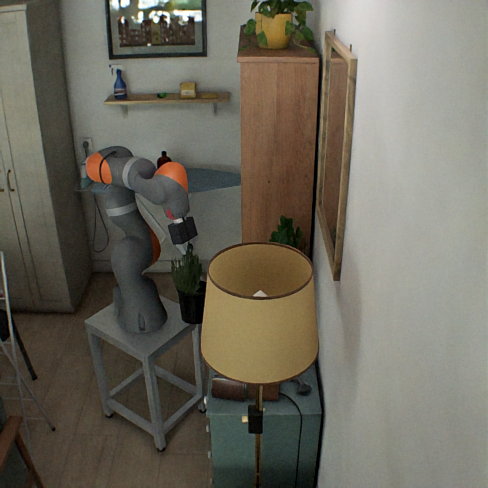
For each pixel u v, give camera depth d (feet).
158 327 8.486
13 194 10.792
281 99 6.730
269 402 6.486
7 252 11.489
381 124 3.686
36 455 8.804
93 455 8.883
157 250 8.185
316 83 6.631
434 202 2.627
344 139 4.779
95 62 11.382
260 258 5.142
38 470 8.529
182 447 9.110
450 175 2.399
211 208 13.120
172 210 6.833
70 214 12.116
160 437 8.823
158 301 8.503
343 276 5.272
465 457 2.143
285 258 5.060
